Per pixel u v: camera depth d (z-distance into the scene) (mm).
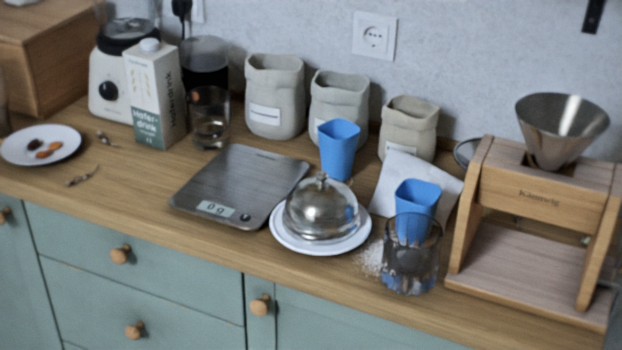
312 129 1313
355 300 1019
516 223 1150
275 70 1263
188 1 1391
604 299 984
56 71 1385
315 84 1270
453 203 1132
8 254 1404
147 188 1209
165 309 1268
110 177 1234
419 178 1143
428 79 1285
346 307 1066
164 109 1270
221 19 1405
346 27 1298
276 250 1080
